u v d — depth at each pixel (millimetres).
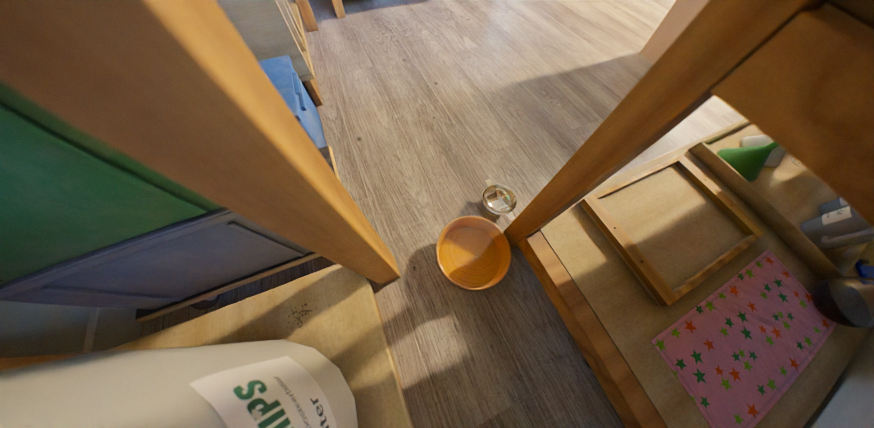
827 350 339
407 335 466
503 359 448
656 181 499
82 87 57
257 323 363
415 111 789
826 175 103
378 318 379
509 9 1204
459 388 424
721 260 398
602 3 1299
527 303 500
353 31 1050
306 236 183
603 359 341
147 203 192
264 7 516
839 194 100
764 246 435
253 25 535
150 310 365
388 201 616
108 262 229
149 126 73
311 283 396
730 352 343
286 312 373
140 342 341
